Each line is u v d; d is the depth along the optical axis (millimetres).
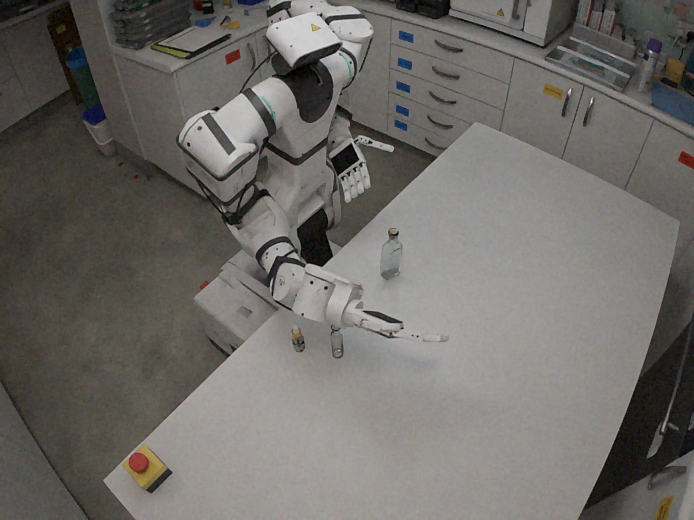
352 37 1010
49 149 2926
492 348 1040
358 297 890
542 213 1330
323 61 959
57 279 2129
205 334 1936
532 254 1225
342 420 935
